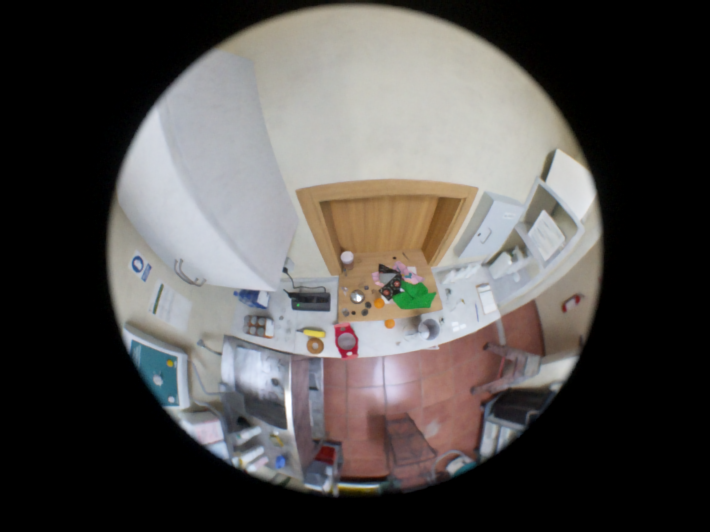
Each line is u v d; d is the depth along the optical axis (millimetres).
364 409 812
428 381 934
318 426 552
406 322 694
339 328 662
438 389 828
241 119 135
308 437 285
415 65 95
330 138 293
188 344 252
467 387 705
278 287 900
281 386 621
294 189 411
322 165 356
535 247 335
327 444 373
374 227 773
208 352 378
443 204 579
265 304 764
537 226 314
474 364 884
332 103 212
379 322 714
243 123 147
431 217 712
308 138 286
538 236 313
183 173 65
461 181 375
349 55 88
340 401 895
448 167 343
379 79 153
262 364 726
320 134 281
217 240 162
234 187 183
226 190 164
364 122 259
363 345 639
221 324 599
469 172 339
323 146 310
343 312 688
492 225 439
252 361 676
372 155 337
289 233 426
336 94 191
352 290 782
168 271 258
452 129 236
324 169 367
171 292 256
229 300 749
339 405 858
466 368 892
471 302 685
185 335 260
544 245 266
